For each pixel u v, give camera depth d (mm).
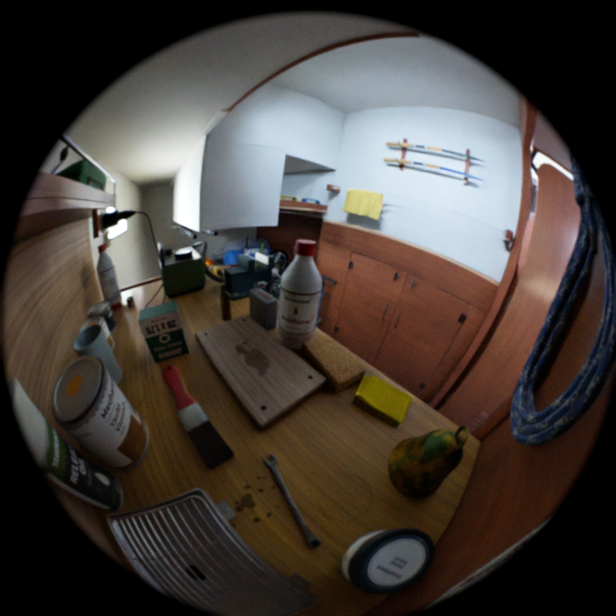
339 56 236
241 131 644
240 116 576
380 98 581
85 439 69
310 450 218
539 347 128
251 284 549
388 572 51
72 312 198
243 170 802
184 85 137
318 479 184
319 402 286
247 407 240
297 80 478
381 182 1000
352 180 1138
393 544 82
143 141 374
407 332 1204
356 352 1598
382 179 986
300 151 929
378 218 1028
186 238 2369
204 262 567
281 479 176
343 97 654
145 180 1139
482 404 810
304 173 1408
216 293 540
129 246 1103
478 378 822
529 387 128
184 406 221
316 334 434
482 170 519
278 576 60
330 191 1303
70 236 166
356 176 1103
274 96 574
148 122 245
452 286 900
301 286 311
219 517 110
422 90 353
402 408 270
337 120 905
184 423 199
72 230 170
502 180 455
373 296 1327
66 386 78
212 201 796
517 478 66
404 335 1227
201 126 455
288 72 390
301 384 288
